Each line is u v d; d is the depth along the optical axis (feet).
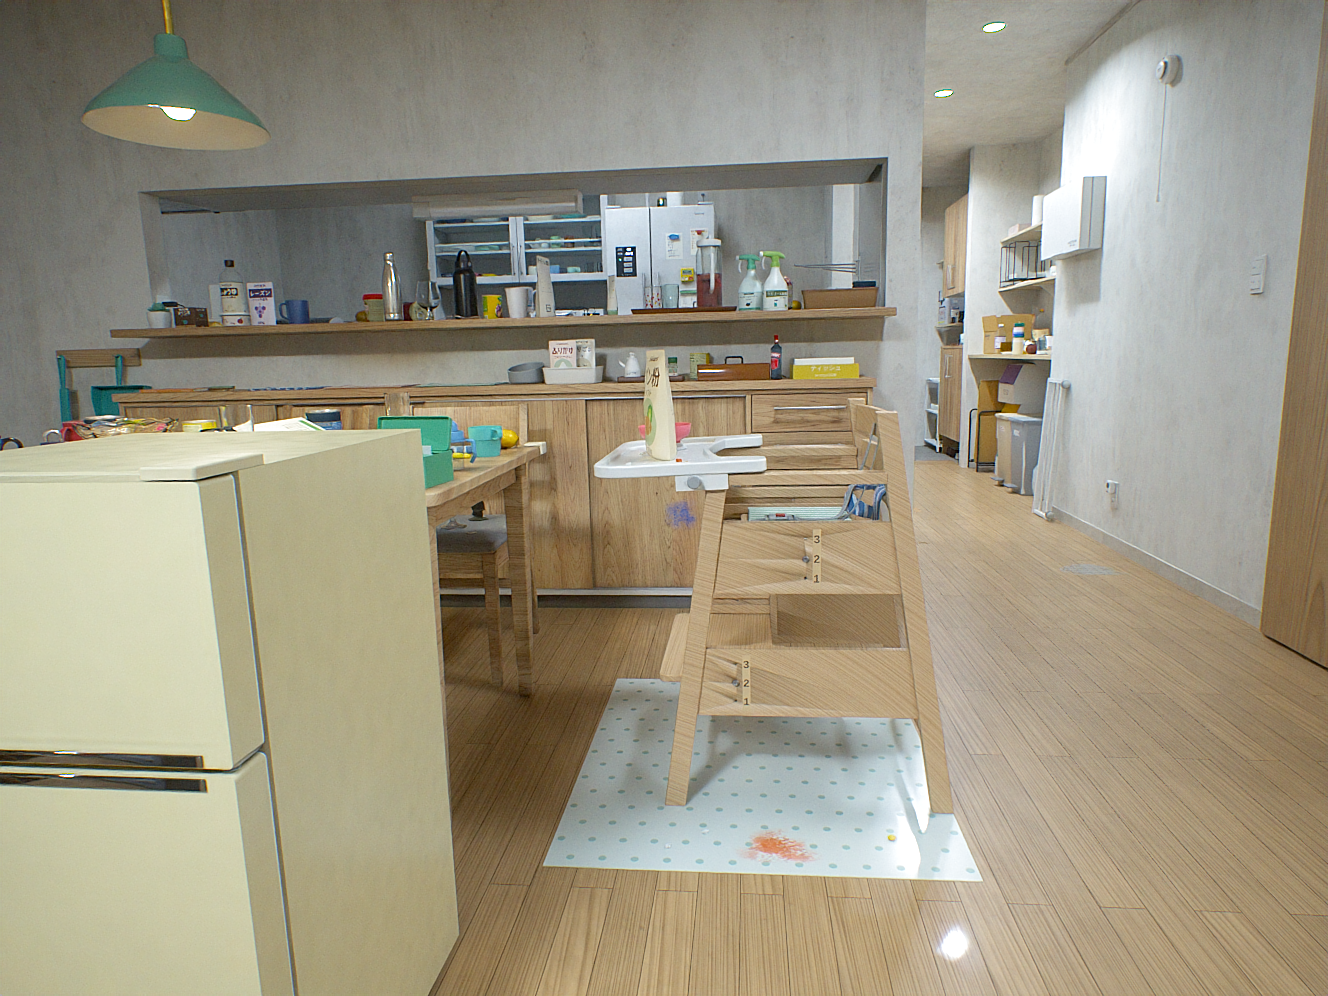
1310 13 8.066
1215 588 9.735
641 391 9.546
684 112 9.875
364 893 3.371
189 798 2.576
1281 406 8.551
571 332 10.455
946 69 14.435
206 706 2.512
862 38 9.555
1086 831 5.283
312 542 2.994
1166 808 5.521
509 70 9.976
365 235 18.838
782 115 9.779
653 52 9.790
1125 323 12.065
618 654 8.607
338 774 3.169
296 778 2.883
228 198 11.242
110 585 2.475
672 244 16.021
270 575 2.737
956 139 19.328
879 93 9.640
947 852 5.088
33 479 2.525
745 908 4.631
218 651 2.475
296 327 9.934
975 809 5.565
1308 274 7.906
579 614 9.970
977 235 20.294
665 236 16.009
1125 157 12.025
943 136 19.023
